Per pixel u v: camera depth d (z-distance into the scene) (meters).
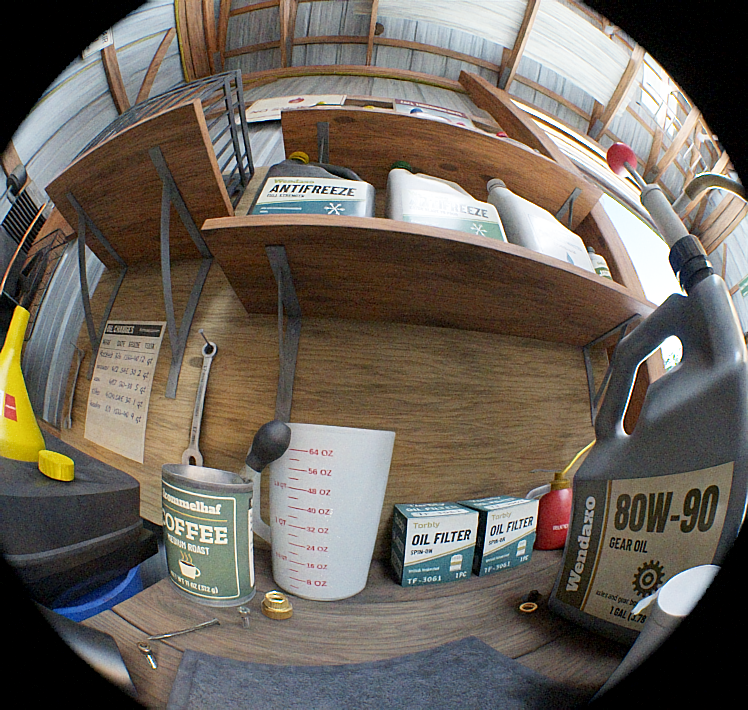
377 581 0.265
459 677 0.072
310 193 0.353
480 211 0.374
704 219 1.074
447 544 0.270
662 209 0.092
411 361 0.461
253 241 0.287
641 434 0.108
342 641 0.134
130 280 0.473
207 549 0.168
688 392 0.072
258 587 0.211
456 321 0.457
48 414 0.377
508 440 0.428
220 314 0.462
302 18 0.848
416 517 0.283
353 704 0.053
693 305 0.077
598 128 1.194
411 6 0.654
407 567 0.258
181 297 0.468
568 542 0.148
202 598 0.144
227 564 0.174
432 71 1.359
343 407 0.428
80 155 0.175
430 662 0.097
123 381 0.400
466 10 0.579
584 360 0.496
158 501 0.340
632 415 0.409
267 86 1.065
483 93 0.988
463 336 0.484
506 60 1.007
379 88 1.062
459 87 1.200
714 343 0.052
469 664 0.085
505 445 0.425
